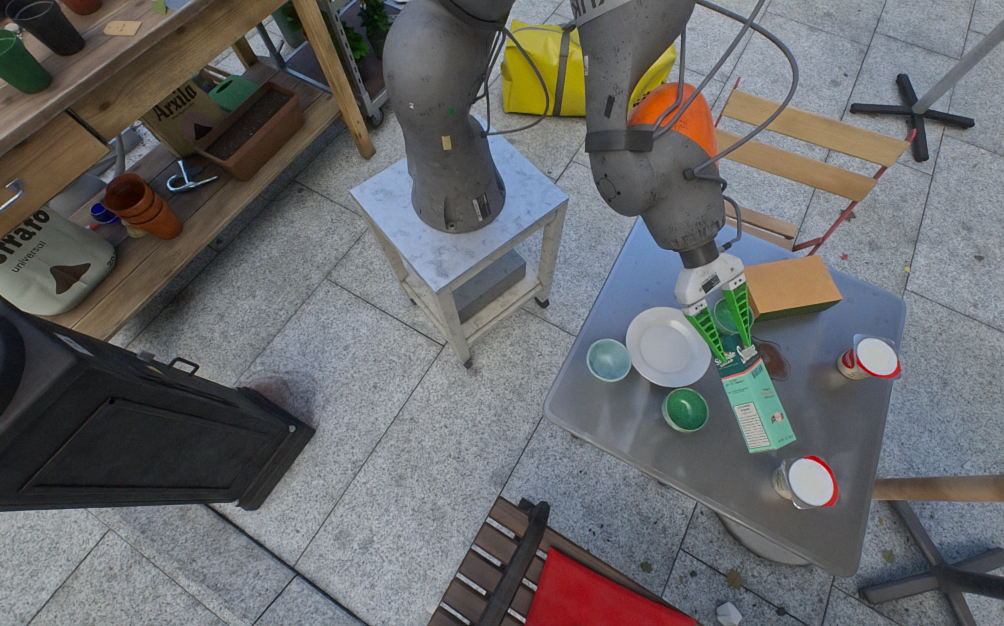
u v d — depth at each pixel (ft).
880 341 2.608
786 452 2.551
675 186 1.712
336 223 6.007
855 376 2.670
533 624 2.887
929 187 6.384
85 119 3.319
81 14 3.385
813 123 3.227
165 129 4.901
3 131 2.912
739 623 4.216
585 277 5.712
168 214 4.662
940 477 2.822
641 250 3.091
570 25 5.858
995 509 4.648
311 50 6.585
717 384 2.709
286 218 6.032
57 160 3.241
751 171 6.450
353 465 4.754
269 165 5.315
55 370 2.149
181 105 4.891
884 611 4.269
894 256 5.890
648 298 2.941
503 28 2.137
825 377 2.734
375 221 3.420
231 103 5.594
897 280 5.743
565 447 4.853
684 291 1.939
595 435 2.578
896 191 6.331
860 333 2.856
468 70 2.294
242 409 3.850
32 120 2.982
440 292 3.240
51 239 4.095
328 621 4.073
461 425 4.935
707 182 1.733
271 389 5.078
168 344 5.283
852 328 2.869
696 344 2.766
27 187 3.164
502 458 4.797
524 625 2.919
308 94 5.801
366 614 4.211
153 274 4.702
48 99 3.033
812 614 4.251
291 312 5.469
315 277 5.669
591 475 4.739
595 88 1.616
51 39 3.075
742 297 2.084
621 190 1.734
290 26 5.985
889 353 2.580
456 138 2.581
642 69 1.538
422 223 3.417
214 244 5.854
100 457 2.649
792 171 3.480
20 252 3.937
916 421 5.011
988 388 5.176
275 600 4.082
